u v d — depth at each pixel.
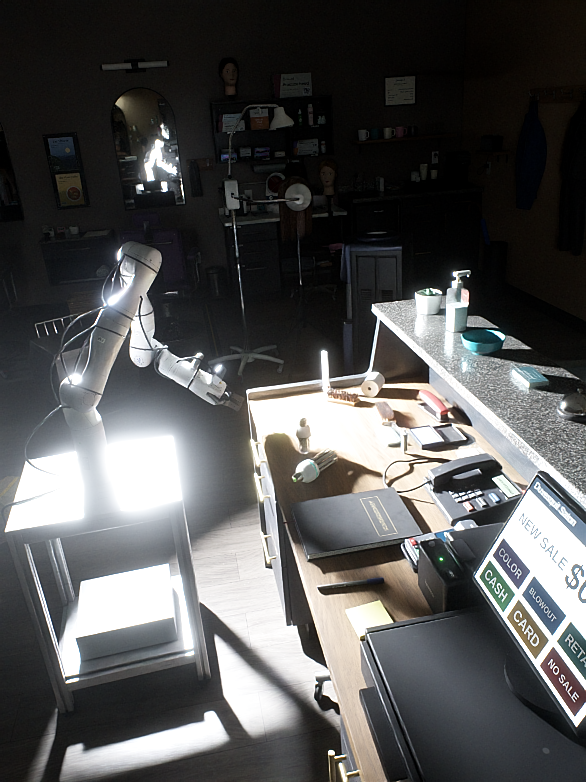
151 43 5.515
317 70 5.847
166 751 1.860
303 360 4.660
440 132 6.275
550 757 0.879
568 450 1.260
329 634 1.241
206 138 5.898
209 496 3.088
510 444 1.746
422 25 5.862
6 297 5.146
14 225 5.883
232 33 5.601
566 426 1.350
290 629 2.266
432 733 0.924
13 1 5.212
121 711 1.996
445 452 1.848
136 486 1.861
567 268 4.877
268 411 2.175
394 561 1.426
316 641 2.207
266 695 2.017
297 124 5.991
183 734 1.908
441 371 1.696
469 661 1.038
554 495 0.971
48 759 1.860
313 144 5.915
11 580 2.609
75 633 2.112
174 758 1.838
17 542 1.715
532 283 5.401
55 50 5.402
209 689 2.052
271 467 1.834
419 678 1.014
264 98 5.856
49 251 5.718
